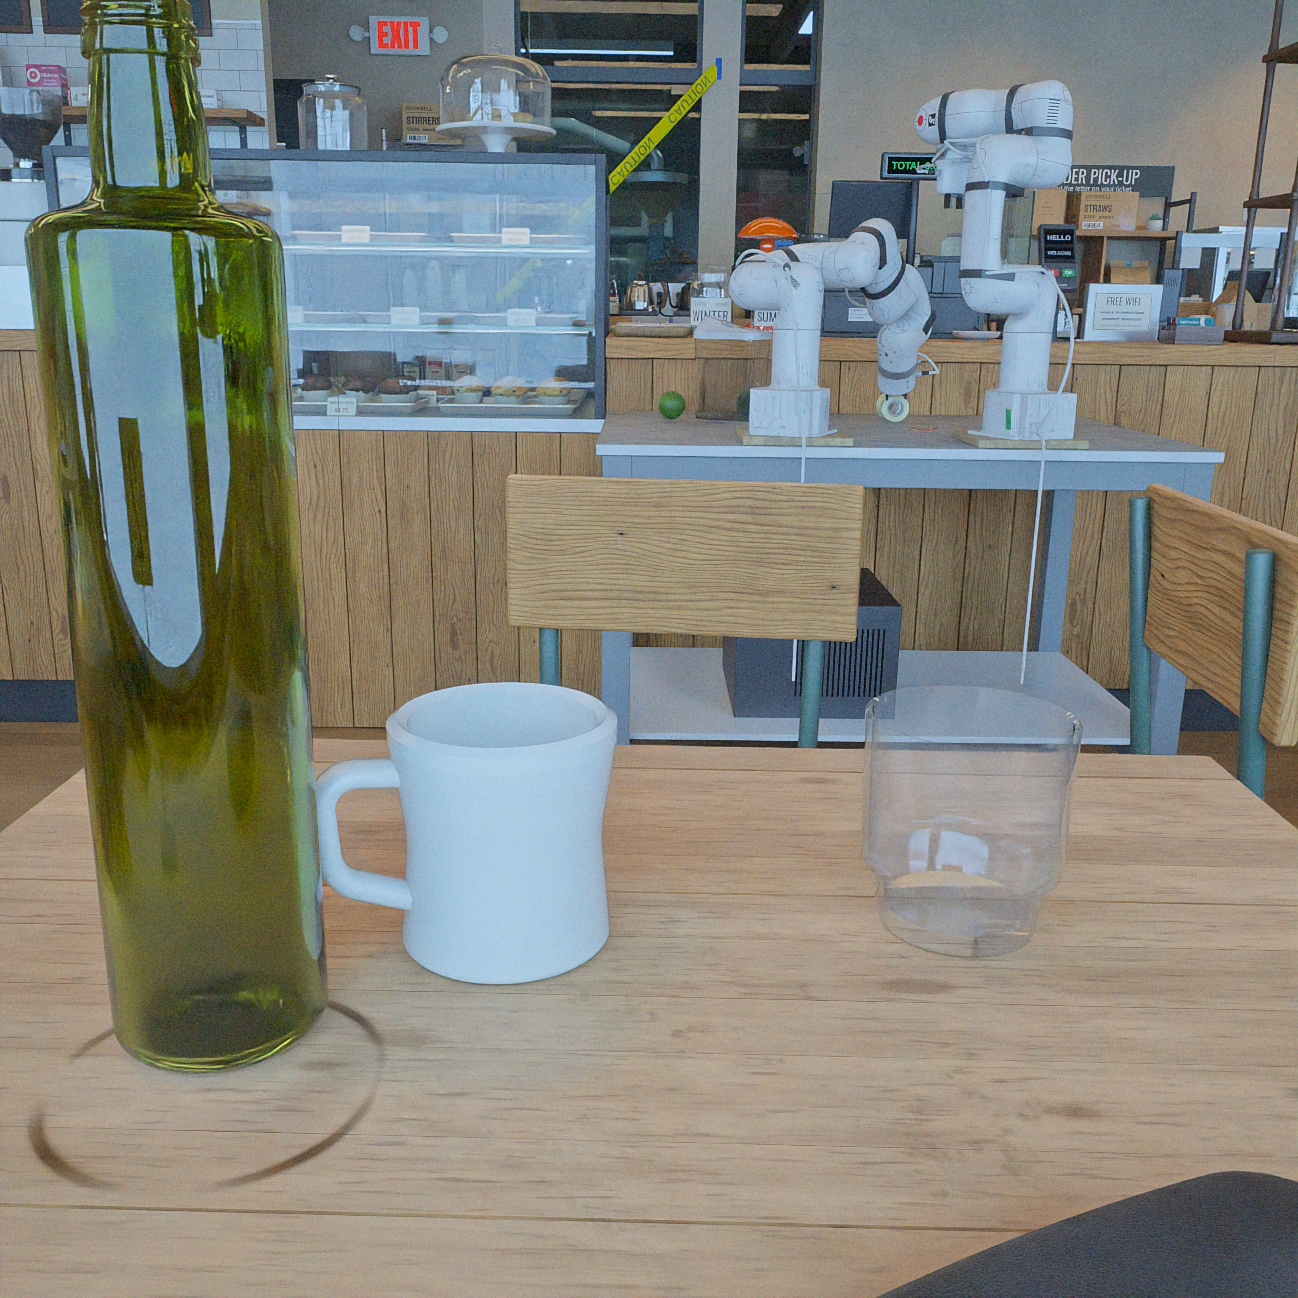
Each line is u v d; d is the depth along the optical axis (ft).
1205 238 16.777
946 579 9.659
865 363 9.220
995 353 9.151
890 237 7.426
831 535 3.823
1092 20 21.938
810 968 1.546
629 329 9.106
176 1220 1.106
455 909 1.476
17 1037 1.379
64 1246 1.074
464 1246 1.080
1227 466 9.460
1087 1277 0.881
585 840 1.507
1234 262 16.882
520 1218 1.116
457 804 1.428
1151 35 22.016
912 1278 1.051
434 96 22.563
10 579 9.553
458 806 1.429
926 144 22.436
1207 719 10.033
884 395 8.611
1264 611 3.000
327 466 9.297
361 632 9.635
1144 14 21.925
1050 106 6.571
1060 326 15.803
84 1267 1.051
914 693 8.300
